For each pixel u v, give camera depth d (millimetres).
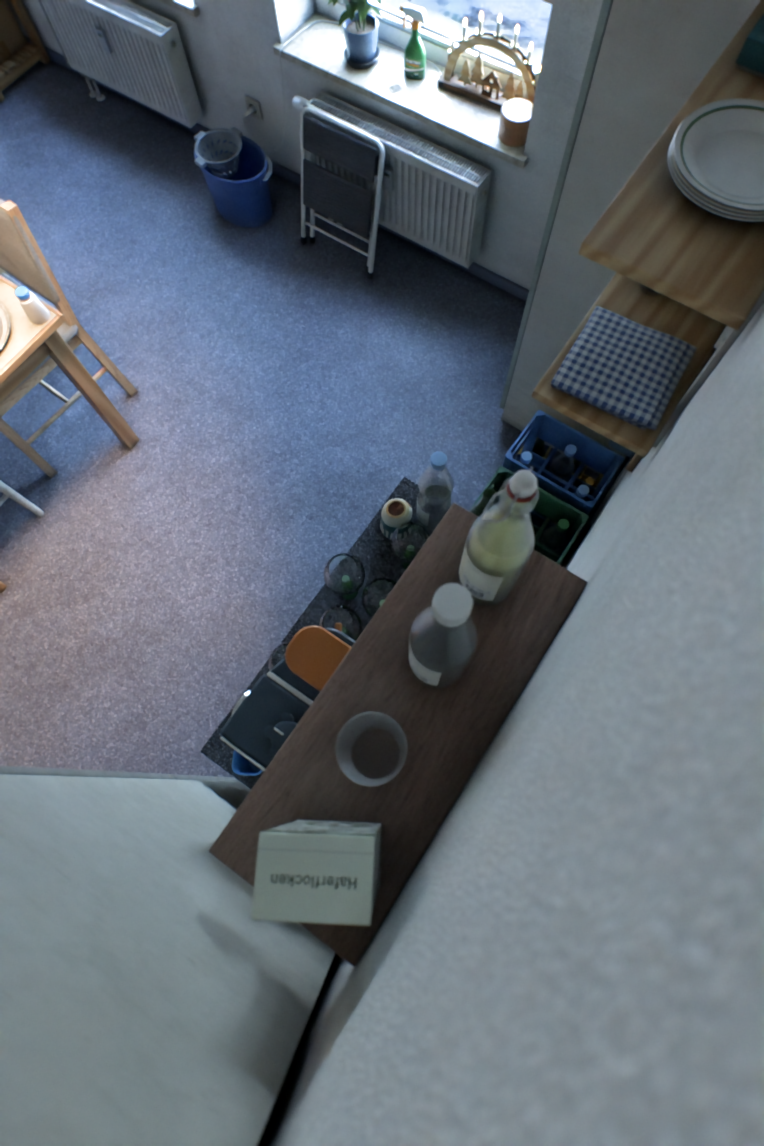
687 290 778
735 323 773
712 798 143
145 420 2689
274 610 2407
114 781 956
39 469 2621
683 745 178
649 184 835
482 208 2505
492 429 2646
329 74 2454
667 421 1085
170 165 3166
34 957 442
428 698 751
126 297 2902
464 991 237
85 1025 412
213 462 2618
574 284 1860
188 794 1191
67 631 2394
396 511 1448
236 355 2789
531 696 635
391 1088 252
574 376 1093
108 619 2407
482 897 302
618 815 194
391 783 720
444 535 818
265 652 2355
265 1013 589
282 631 2380
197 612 2410
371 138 2420
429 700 750
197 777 1402
